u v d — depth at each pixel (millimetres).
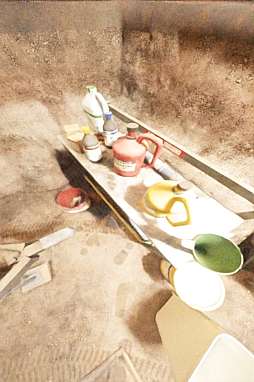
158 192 393
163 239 470
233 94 693
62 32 818
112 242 1186
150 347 828
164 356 807
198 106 856
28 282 910
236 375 566
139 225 500
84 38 886
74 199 1422
